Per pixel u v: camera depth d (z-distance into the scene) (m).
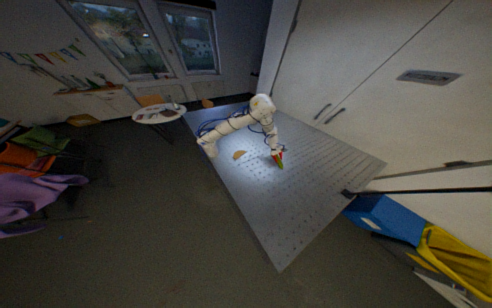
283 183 0.694
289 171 0.762
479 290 0.663
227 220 1.158
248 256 0.964
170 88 2.724
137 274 0.872
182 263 0.923
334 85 0.955
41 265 0.893
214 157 0.838
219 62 2.898
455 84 0.561
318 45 0.899
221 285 0.844
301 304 0.791
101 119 2.372
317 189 0.670
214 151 0.756
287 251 0.463
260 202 0.605
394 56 0.655
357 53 0.760
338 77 0.906
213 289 0.829
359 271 0.917
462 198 0.740
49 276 0.853
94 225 1.096
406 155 0.835
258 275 0.886
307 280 0.874
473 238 0.796
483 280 0.684
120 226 1.096
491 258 0.779
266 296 0.812
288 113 1.527
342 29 0.756
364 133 0.968
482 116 0.551
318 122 1.250
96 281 0.841
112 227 1.088
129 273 0.875
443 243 0.869
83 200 1.264
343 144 0.996
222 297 0.804
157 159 1.738
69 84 1.983
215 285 0.843
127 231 1.068
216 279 0.865
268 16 2.564
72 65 1.833
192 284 0.843
